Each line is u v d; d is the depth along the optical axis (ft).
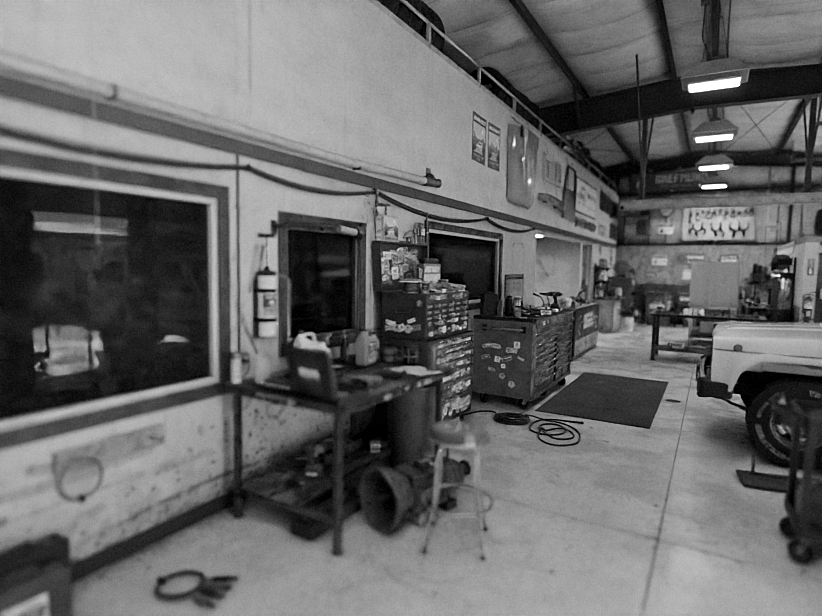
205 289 10.929
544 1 21.744
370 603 8.260
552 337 21.120
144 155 9.327
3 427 7.718
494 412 19.212
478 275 31.399
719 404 21.007
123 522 9.373
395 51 16.141
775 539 10.460
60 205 15.439
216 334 10.956
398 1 16.928
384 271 16.092
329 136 13.658
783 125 39.385
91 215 14.634
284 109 12.206
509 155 25.011
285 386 10.148
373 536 10.304
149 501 9.793
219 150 10.714
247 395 10.388
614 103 31.757
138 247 13.607
